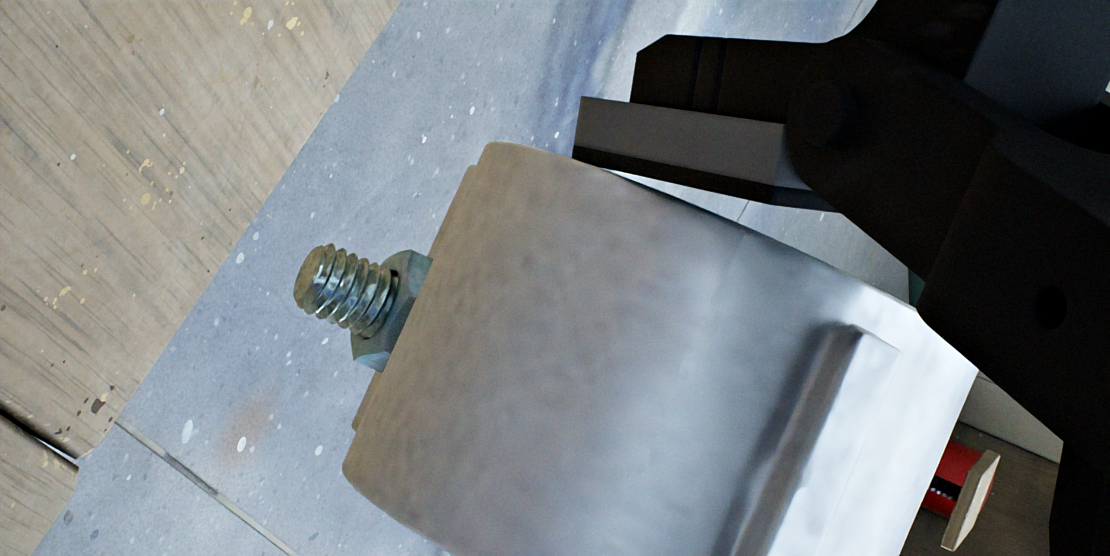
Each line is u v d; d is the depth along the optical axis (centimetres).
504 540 14.0
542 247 14.6
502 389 14.4
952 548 298.2
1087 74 11.6
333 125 190.2
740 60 13.5
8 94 30.4
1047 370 8.9
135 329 36.6
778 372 14.0
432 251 20.4
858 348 13.8
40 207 32.3
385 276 19.0
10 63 30.1
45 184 32.2
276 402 203.0
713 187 13.0
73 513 173.9
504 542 14.0
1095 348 8.6
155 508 187.7
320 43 38.9
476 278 15.1
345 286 18.6
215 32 35.1
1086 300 8.7
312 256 18.8
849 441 13.9
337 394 216.5
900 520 15.3
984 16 10.9
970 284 9.5
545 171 14.9
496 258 15.0
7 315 32.7
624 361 14.0
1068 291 8.8
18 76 30.4
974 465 297.7
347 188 198.5
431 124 211.2
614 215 14.3
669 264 14.1
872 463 14.6
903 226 10.8
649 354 14.0
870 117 11.2
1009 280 9.2
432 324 15.4
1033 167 9.3
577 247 14.4
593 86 253.1
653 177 13.9
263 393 199.3
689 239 14.1
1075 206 8.8
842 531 14.6
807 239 407.5
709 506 13.9
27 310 33.2
